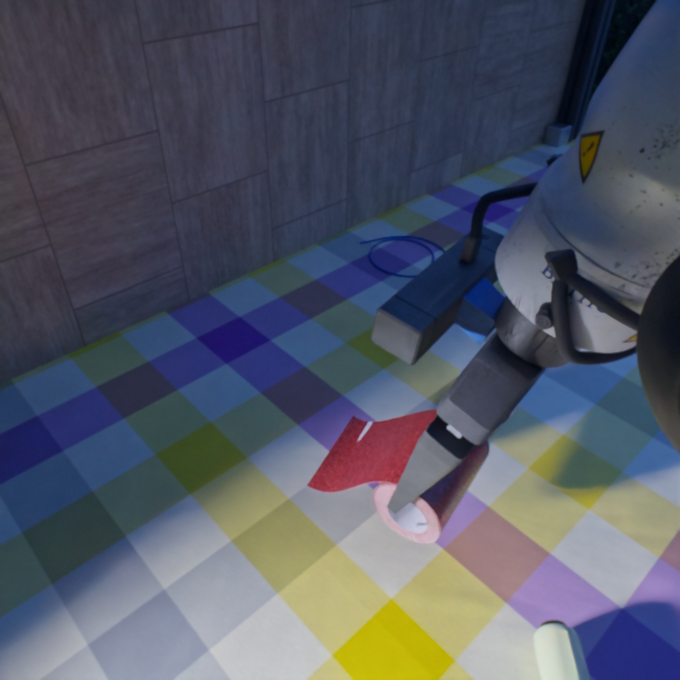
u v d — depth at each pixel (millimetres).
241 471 572
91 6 543
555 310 270
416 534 453
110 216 655
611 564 501
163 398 646
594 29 1106
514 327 324
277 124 750
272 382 668
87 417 624
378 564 498
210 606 469
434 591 481
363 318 762
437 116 962
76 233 637
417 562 500
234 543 512
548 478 570
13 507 537
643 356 186
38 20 520
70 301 670
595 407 644
